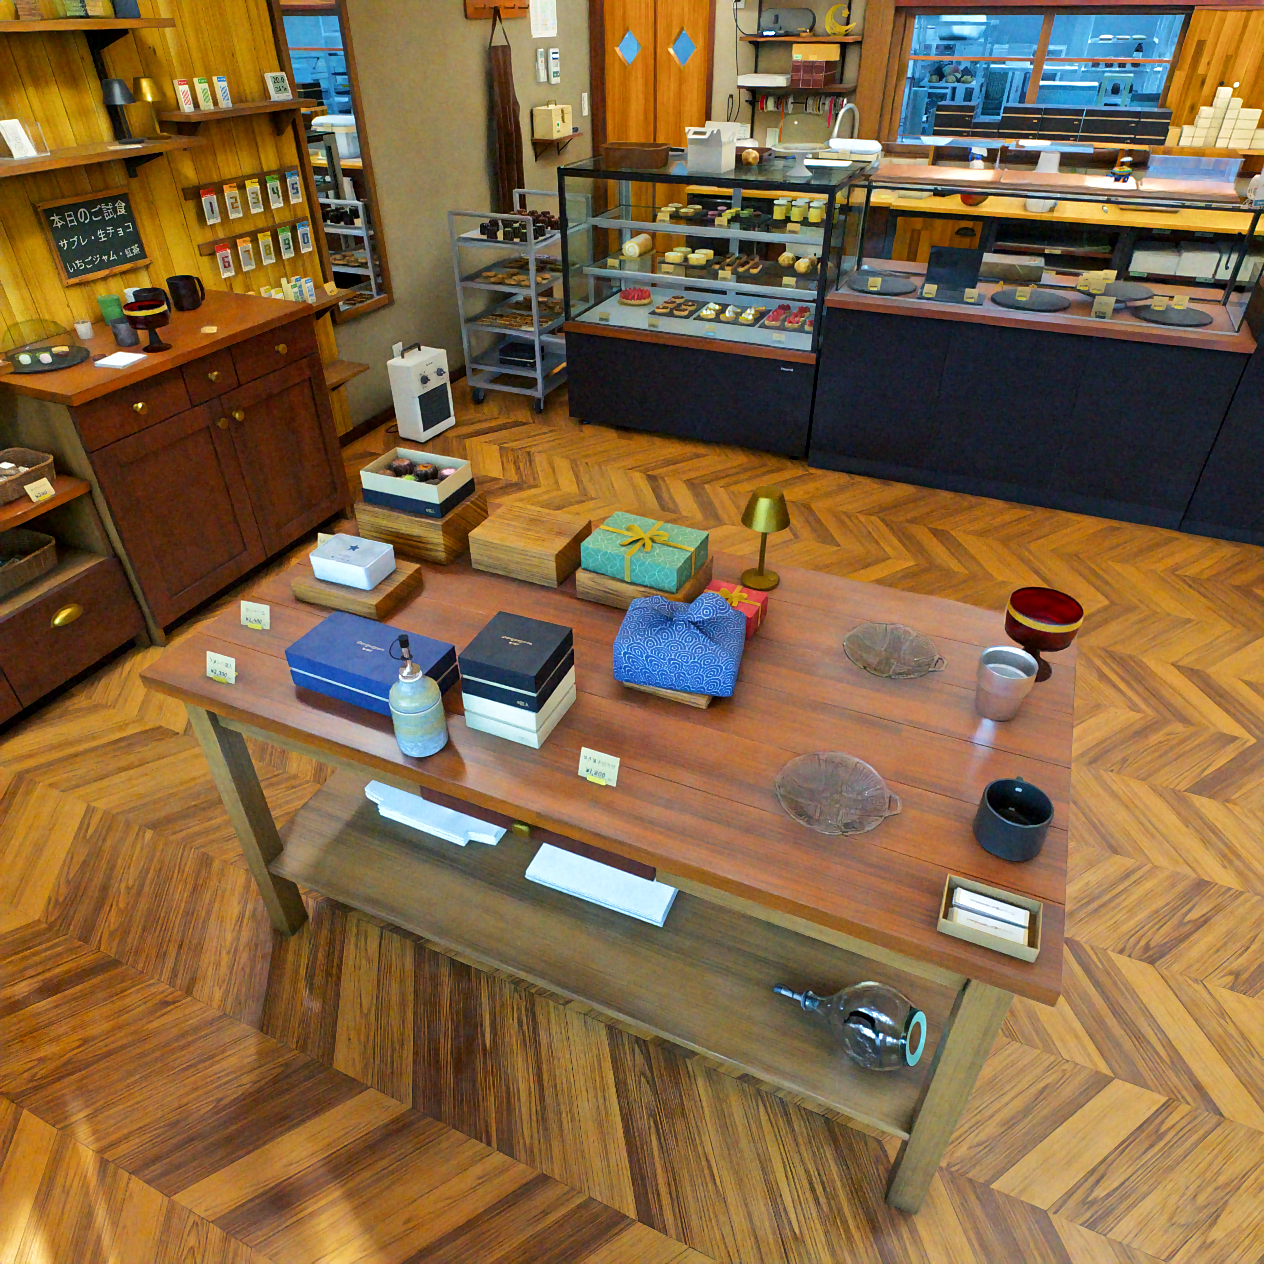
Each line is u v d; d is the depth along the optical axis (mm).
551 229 4239
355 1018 1795
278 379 2996
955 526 3467
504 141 4647
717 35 5004
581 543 1642
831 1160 1570
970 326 3328
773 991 1581
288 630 1616
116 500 2539
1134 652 2791
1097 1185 1535
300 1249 1462
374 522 1817
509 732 1362
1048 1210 1504
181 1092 1674
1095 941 1933
